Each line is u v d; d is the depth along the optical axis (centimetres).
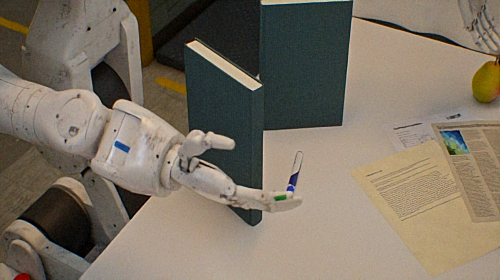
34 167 243.6
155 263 113.6
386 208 123.4
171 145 86.8
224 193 81.1
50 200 160.1
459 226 119.9
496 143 137.3
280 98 136.6
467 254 115.0
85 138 89.0
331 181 129.0
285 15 126.3
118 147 87.6
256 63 286.0
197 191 85.7
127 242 117.2
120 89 130.9
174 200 125.0
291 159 133.9
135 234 118.6
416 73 157.0
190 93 118.9
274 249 116.0
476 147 136.2
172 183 87.0
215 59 111.3
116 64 130.4
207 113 116.9
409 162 132.8
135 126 88.1
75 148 89.5
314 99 137.6
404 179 129.2
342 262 113.8
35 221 155.2
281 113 138.7
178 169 84.6
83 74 116.5
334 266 113.1
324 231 119.2
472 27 134.3
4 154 249.1
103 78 129.1
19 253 151.2
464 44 165.7
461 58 161.9
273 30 127.8
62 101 92.5
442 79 155.2
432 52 164.0
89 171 132.0
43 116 94.1
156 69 292.1
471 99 149.2
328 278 111.2
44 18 115.3
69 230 158.7
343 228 119.7
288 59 131.7
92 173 131.5
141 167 86.2
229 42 298.9
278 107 137.8
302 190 127.1
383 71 157.7
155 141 86.3
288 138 138.9
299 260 114.1
